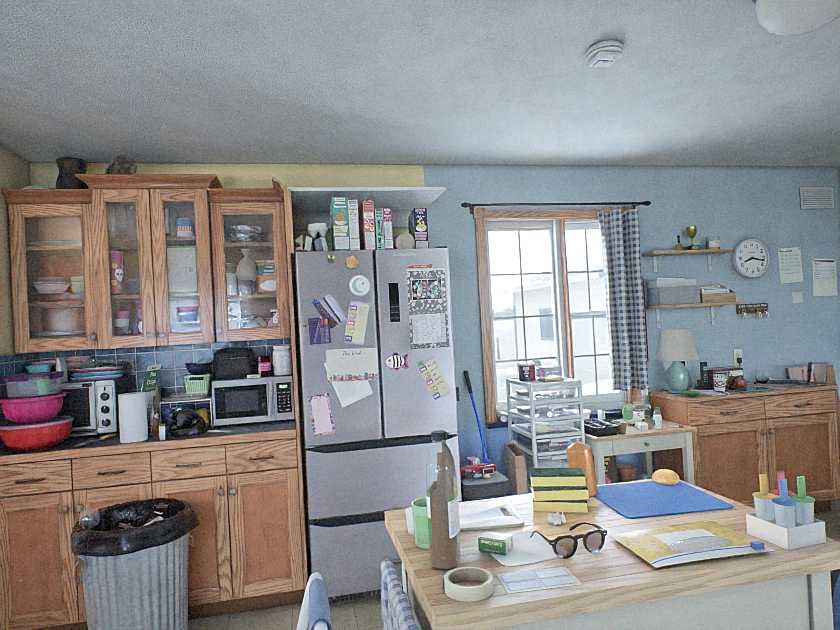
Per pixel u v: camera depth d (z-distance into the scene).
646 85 2.596
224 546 2.827
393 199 3.305
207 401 3.385
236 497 2.843
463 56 2.215
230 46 2.041
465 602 1.051
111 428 2.992
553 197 3.882
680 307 4.067
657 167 4.053
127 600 2.299
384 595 1.400
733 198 4.177
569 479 1.518
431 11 1.883
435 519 1.193
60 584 2.681
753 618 1.182
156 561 2.352
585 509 1.494
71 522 2.688
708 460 3.613
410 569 1.233
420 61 2.237
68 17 1.804
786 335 4.247
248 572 2.856
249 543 2.860
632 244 3.876
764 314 4.174
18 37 1.905
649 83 2.575
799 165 4.258
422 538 1.308
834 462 3.800
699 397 3.587
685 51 2.275
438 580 1.147
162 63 2.140
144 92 2.384
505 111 2.825
